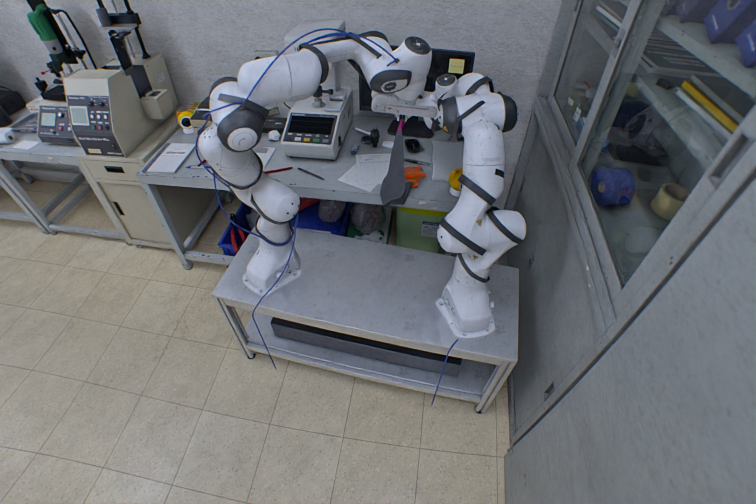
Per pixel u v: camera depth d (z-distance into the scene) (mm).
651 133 1305
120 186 1757
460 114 995
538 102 1544
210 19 1629
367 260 1437
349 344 1480
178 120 1706
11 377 1538
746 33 568
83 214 2307
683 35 700
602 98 960
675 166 1181
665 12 793
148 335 1720
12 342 1656
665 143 1245
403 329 1237
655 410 558
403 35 1598
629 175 996
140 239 2049
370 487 1318
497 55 1601
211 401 1520
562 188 1195
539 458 1004
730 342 434
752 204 424
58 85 1684
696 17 740
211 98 874
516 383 1463
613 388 694
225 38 1691
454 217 1030
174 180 1539
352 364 1507
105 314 1789
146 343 1690
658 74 886
